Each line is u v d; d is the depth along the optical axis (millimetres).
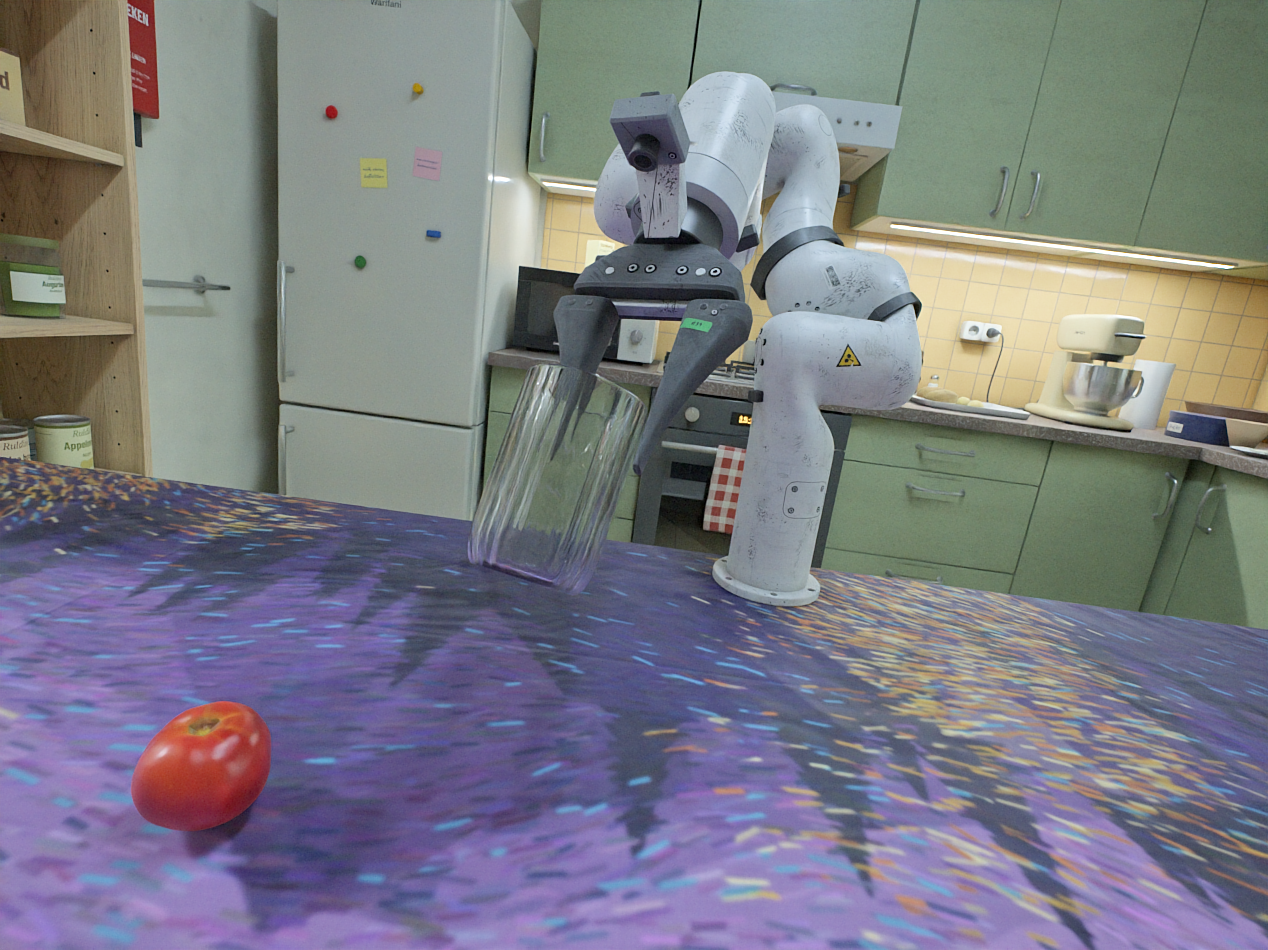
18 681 432
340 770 391
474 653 537
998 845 400
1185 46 1865
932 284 2367
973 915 347
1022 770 476
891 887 358
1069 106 1921
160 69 1515
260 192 1921
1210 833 435
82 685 437
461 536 788
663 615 649
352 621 562
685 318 374
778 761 451
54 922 283
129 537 668
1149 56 1877
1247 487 1727
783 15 1921
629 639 593
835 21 1914
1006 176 1939
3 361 1209
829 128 780
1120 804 453
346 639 533
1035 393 2429
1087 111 1921
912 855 383
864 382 666
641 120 346
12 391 1222
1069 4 1862
